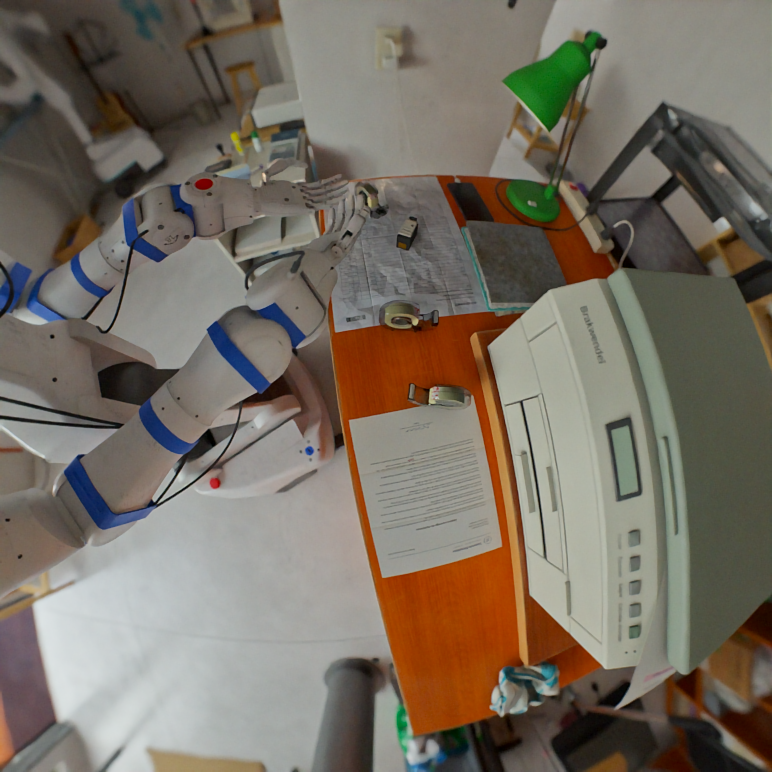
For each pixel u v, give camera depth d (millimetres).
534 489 324
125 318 1212
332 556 1020
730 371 175
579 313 223
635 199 720
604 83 961
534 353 290
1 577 76
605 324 212
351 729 535
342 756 431
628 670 852
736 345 184
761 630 465
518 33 389
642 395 193
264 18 1104
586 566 209
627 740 365
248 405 611
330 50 421
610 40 768
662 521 167
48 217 1065
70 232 1227
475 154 860
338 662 872
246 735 716
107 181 1234
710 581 126
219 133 1650
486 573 375
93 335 265
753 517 139
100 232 1369
